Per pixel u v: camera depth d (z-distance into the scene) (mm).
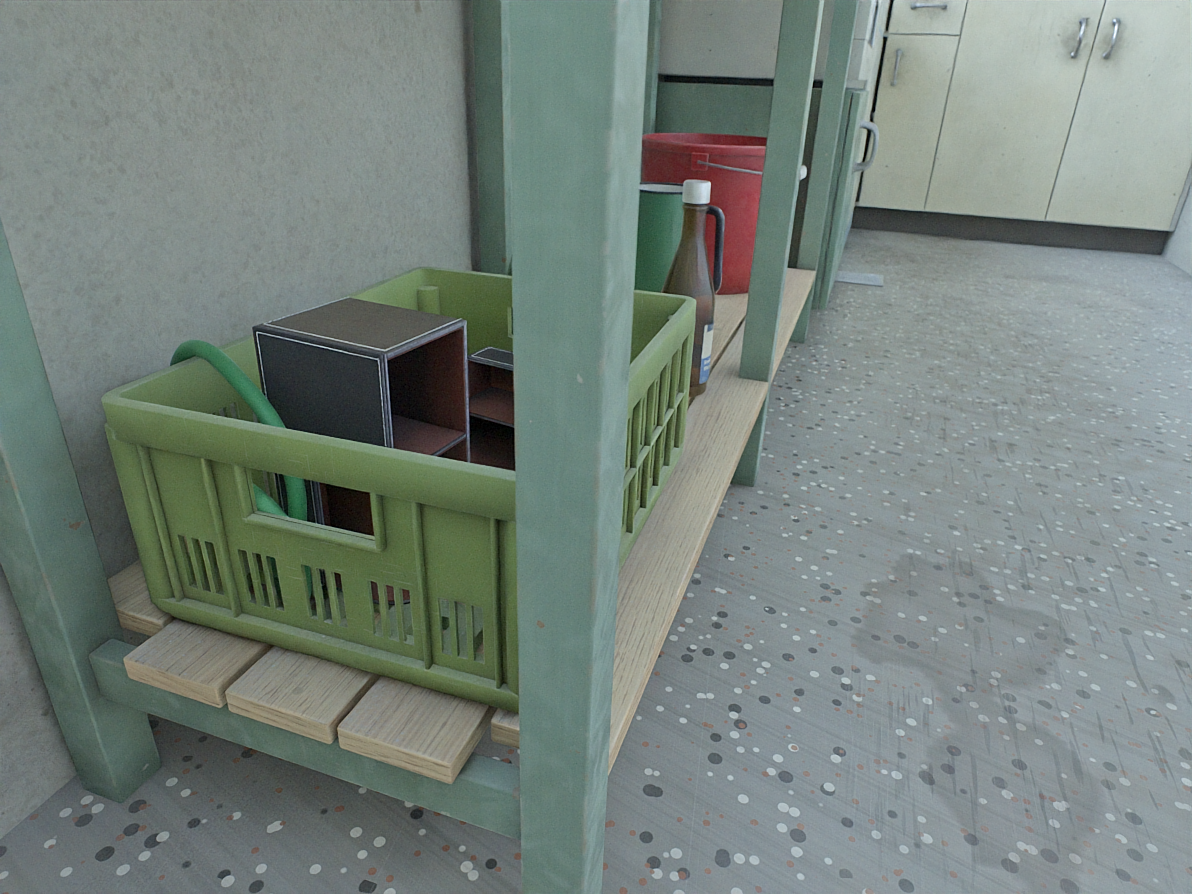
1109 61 2493
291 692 492
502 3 939
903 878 562
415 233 949
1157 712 721
